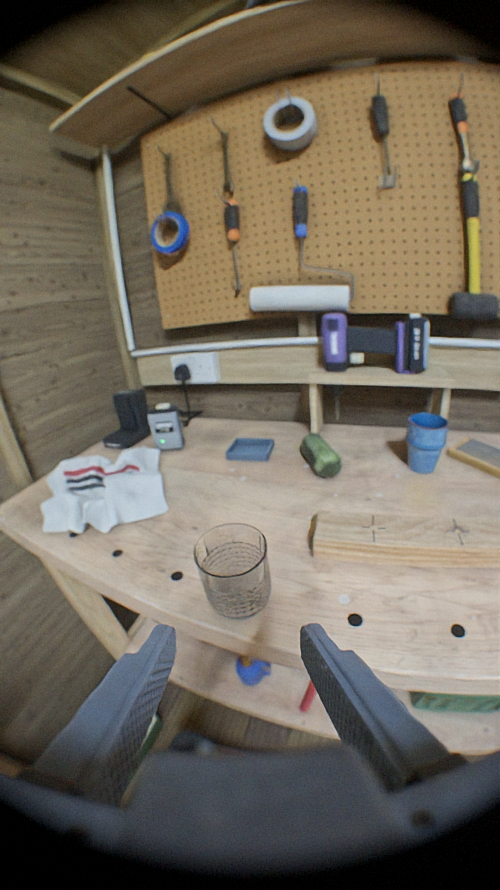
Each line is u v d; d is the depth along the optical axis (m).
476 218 0.427
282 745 0.636
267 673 0.685
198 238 0.691
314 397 0.666
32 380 0.674
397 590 0.303
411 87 0.362
